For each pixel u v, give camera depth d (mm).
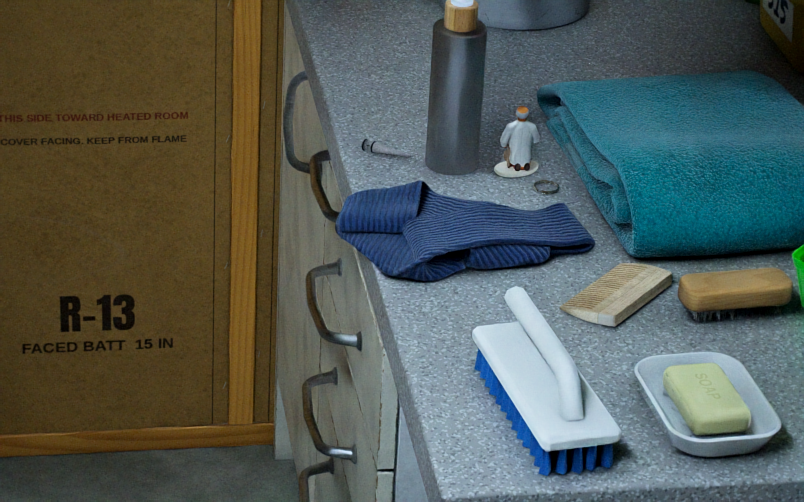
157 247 3092
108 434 3222
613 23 2425
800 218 1949
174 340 3168
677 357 1758
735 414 1676
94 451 3233
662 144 1991
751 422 1707
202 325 3165
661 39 2391
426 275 1883
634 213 1927
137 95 2975
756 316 1867
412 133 2152
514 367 1702
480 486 1624
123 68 2953
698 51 2367
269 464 3231
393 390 2168
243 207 3078
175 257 3104
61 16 2904
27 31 2908
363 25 2385
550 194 2049
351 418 2386
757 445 1667
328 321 2558
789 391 1764
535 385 1680
